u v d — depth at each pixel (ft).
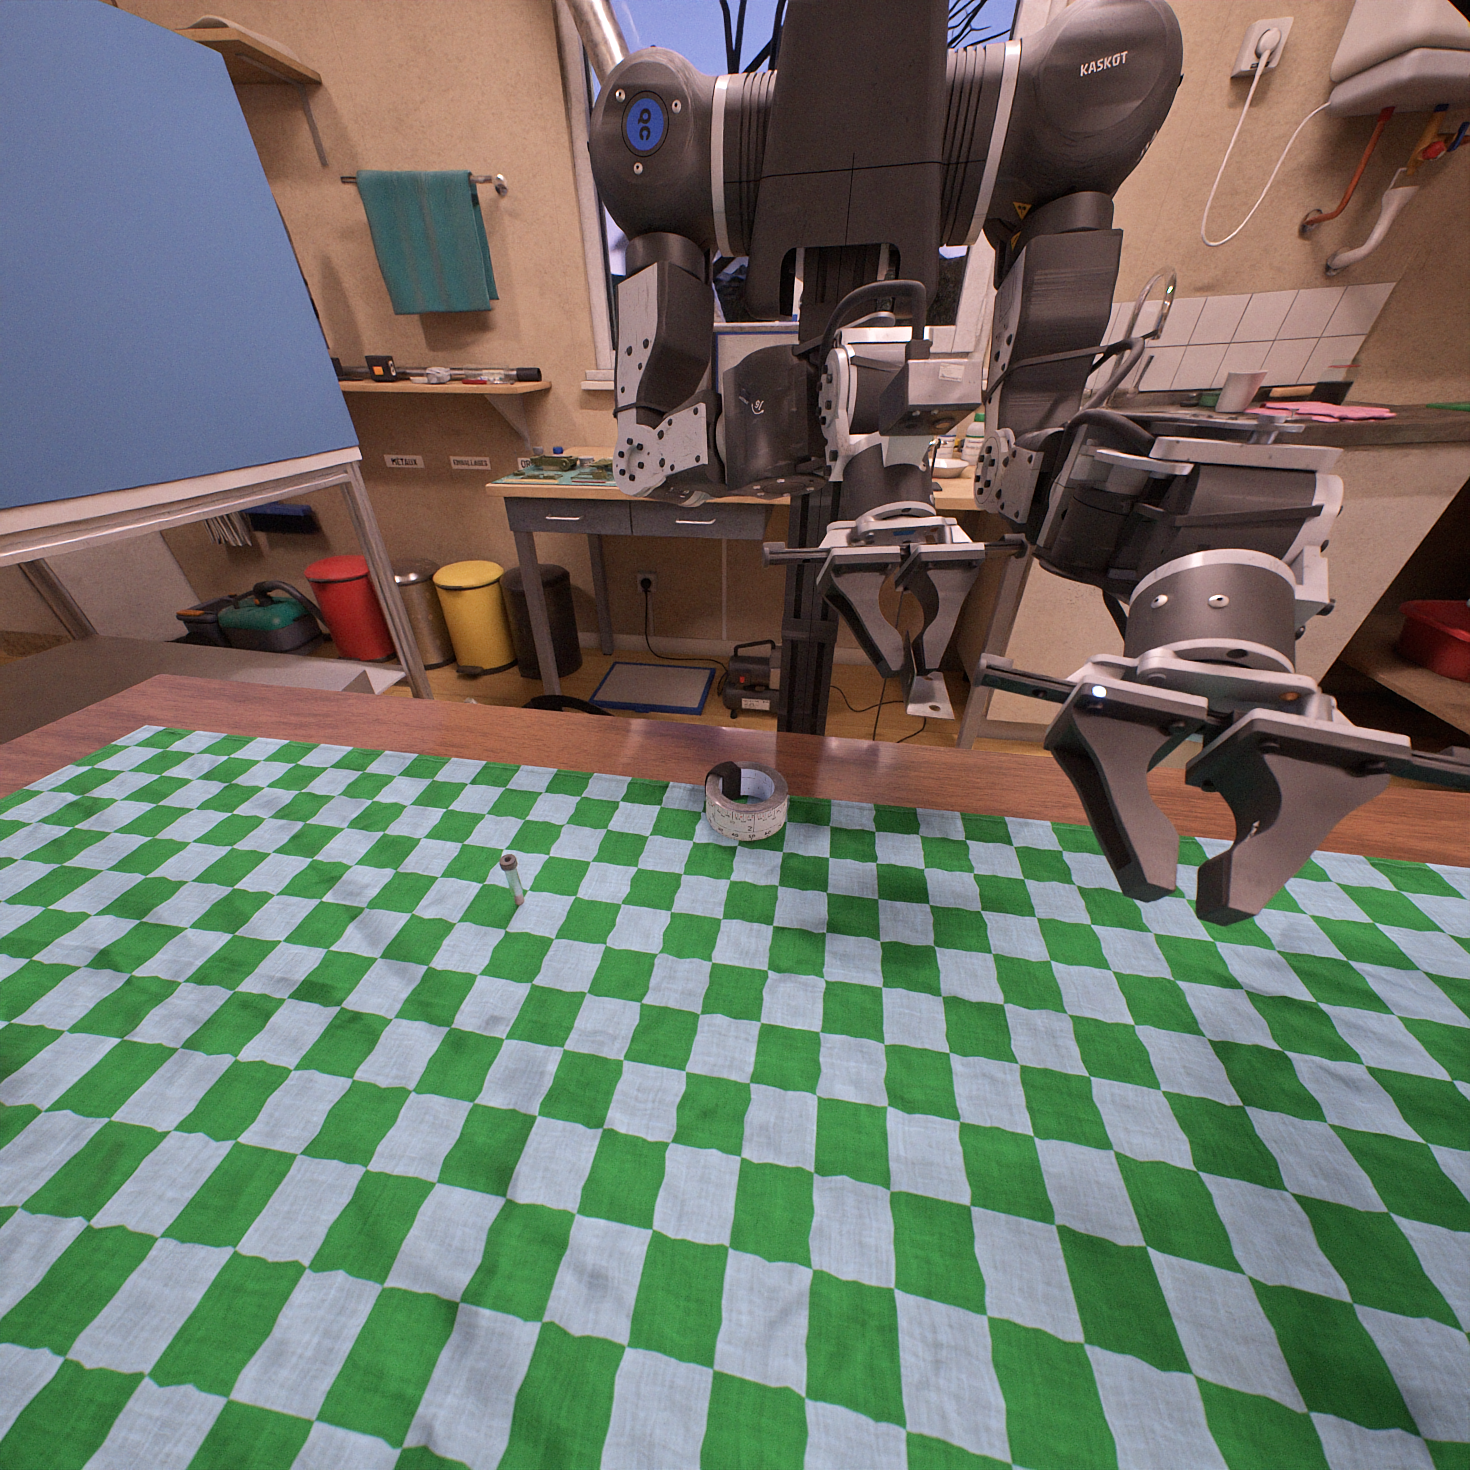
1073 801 1.631
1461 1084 1.027
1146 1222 0.863
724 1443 0.700
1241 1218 0.871
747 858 1.464
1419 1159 0.937
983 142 1.379
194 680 2.261
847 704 6.491
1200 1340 0.771
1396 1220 0.875
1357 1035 1.091
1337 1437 0.712
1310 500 0.850
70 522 3.243
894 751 1.837
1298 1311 0.796
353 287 6.228
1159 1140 0.946
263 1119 0.987
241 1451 0.710
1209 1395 0.735
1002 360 1.529
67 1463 0.708
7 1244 0.873
